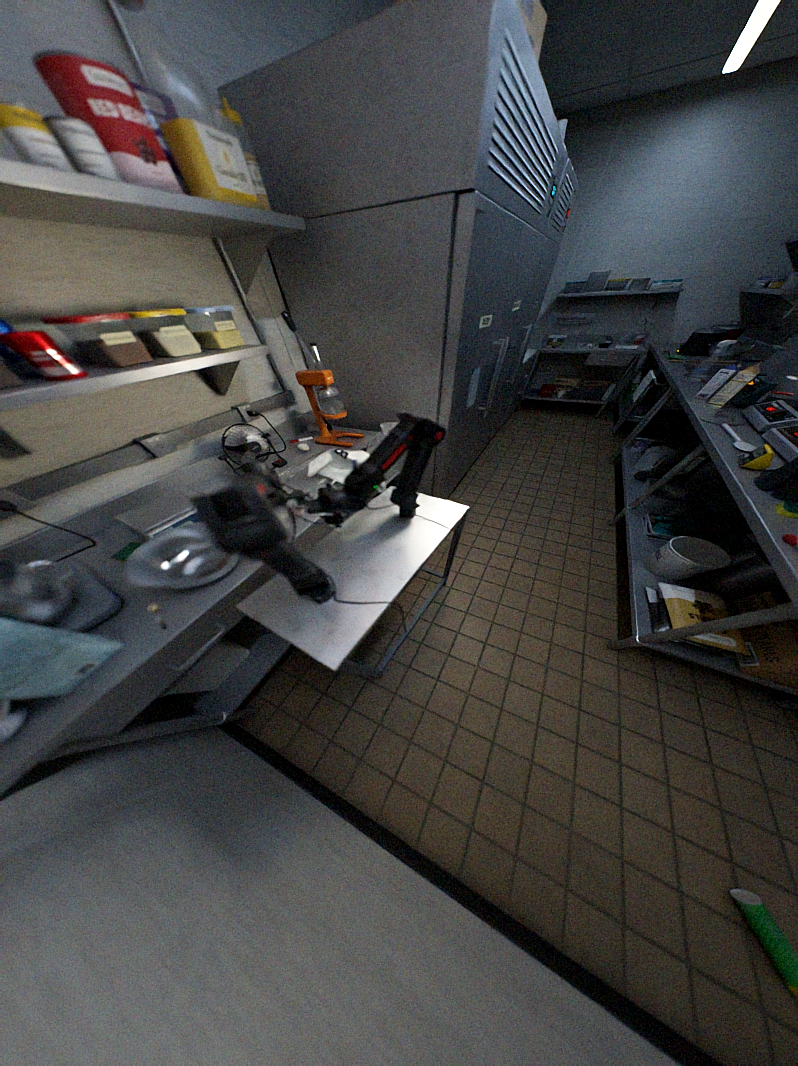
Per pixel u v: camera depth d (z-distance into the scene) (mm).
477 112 596
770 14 1309
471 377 1303
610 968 692
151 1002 325
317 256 941
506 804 919
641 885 784
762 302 2416
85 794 540
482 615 1452
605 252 2605
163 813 579
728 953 700
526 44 627
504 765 994
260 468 606
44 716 496
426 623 1432
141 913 402
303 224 817
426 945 563
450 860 834
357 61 602
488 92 583
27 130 440
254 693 1217
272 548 386
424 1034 417
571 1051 491
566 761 994
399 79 600
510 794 937
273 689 1224
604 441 2946
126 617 648
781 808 883
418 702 1159
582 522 1974
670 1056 570
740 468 1012
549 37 1444
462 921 670
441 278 858
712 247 2353
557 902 769
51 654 475
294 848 650
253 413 1137
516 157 809
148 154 560
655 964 693
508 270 1130
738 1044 617
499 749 1029
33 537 771
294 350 1265
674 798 911
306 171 778
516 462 2687
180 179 685
